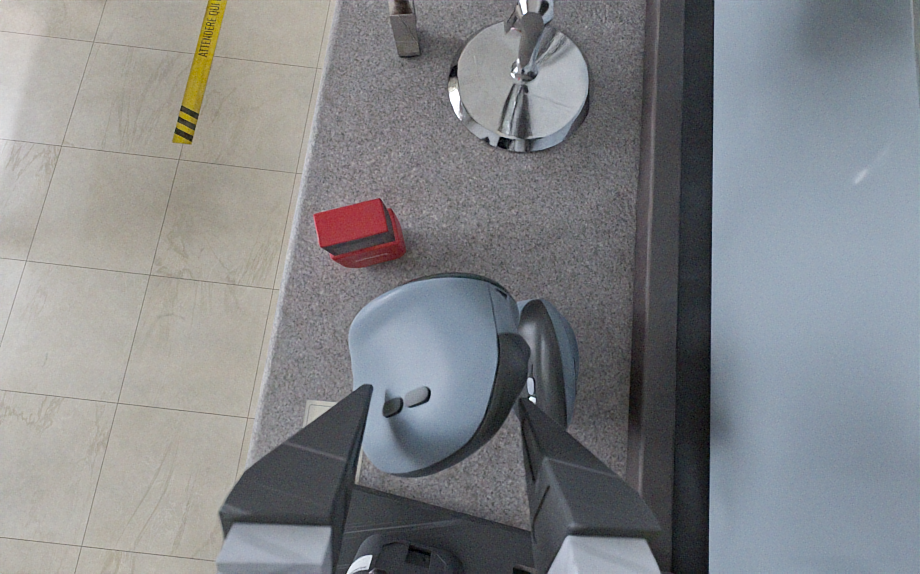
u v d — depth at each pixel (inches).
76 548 45.63
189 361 49.36
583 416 11.55
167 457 47.47
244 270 51.41
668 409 10.69
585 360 11.82
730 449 9.82
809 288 8.09
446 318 5.50
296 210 12.47
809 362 7.89
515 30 7.44
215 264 51.45
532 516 4.81
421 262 12.20
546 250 12.35
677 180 11.79
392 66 13.28
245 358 49.58
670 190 11.74
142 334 49.76
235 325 50.22
